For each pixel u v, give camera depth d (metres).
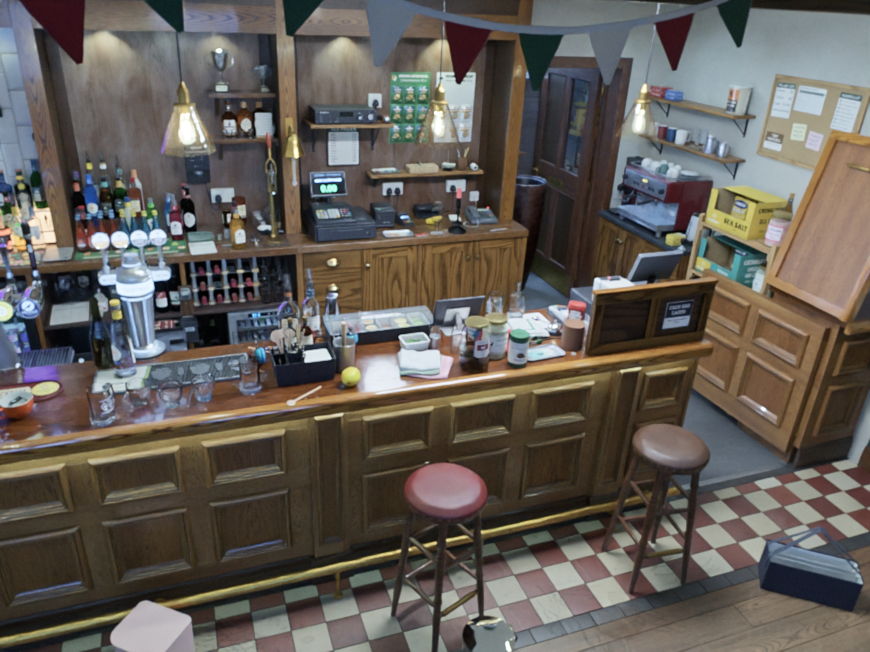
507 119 4.813
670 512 3.090
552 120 6.299
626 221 5.544
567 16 5.000
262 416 2.645
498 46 4.818
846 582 3.127
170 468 2.728
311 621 3.007
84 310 4.298
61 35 1.693
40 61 3.764
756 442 4.406
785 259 4.010
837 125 4.096
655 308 3.182
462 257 4.841
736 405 4.469
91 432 2.463
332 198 4.926
